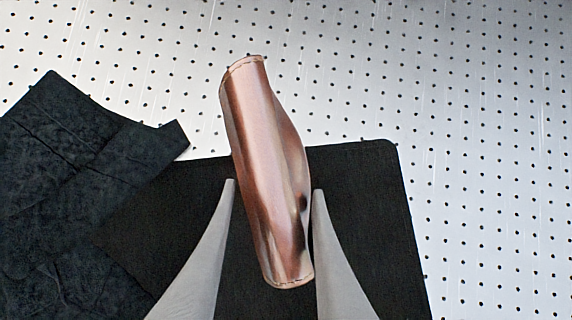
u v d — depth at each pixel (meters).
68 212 0.488
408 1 0.628
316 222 0.152
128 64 0.560
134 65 0.560
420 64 0.604
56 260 0.480
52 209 0.484
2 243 0.440
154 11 0.583
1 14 0.559
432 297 0.525
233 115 0.147
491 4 0.641
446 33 0.620
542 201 0.571
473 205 0.560
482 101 0.599
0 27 0.555
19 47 0.551
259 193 0.147
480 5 0.638
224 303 0.495
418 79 0.597
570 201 0.575
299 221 0.152
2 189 0.475
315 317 0.502
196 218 0.516
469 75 0.607
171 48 0.572
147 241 0.504
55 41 0.558
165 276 0.496
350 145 0.559
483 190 0.566
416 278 0.525
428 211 0.551
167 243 0.505
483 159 0.578
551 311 0.535
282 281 0.150
